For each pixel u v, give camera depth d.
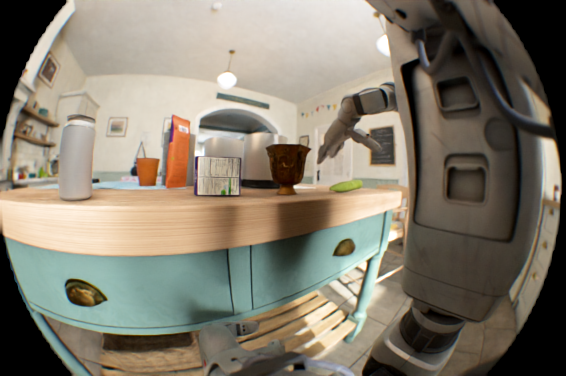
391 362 0.087
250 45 1.900
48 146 0.718
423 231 0.086
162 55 1.742
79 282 0.099
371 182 2.509
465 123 0.055
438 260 0.075
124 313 0.143
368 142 0.336
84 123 0.117
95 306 0.109
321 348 0.498
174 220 0.177
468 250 0.053
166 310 0.189
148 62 1.789
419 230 0.090
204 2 0.981
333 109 3.130
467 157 0.059
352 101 0.310
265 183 0.527
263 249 0.290
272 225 0.257
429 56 0.063
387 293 1.060
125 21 0.750
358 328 0.620
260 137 0.522
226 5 1.098
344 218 0.364
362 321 0.628
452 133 0.065
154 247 0.162
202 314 0.225
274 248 0.303
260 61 2.318
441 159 0.074
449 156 0.070
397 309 0.837
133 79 1.976
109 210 0.129
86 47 0.672
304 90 3.311
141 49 1.418
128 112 2.054
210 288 0.236
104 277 0.134
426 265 0.086
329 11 1.182
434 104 0.073
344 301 1.061
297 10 1.228
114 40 0.947
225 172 0.294
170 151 0.371
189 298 0.214
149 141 2.366
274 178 0.376
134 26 0.920
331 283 1.333
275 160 0.366
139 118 2.201
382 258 1.721
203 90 2.821
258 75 2.761
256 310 0.287
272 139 0.526
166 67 2.089
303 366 0.065
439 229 0.074
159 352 0.266
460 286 0.058
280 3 1.129
